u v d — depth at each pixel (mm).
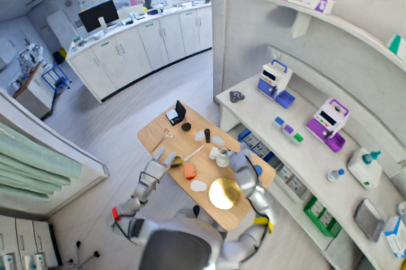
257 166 557
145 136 840
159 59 2451
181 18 2073
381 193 470
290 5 437
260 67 1082
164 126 870
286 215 1228
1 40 1071
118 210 437
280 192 1082
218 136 808
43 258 542
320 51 613
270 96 860
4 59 1213
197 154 758
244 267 1008
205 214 1314
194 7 2011
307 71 722
